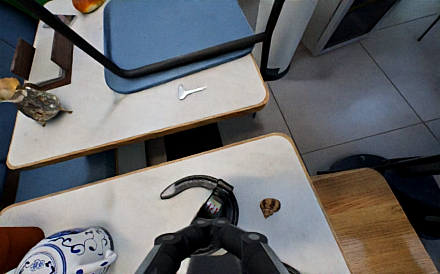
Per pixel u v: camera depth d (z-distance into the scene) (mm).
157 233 272
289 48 1007
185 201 285
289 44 975
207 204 223
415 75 1116
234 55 371
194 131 1090
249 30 392
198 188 290
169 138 1128
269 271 74
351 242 474
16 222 303
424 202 735
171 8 451
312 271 235
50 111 344
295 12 796
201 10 435
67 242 215
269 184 280
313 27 1148
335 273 231
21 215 307
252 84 353
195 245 112
